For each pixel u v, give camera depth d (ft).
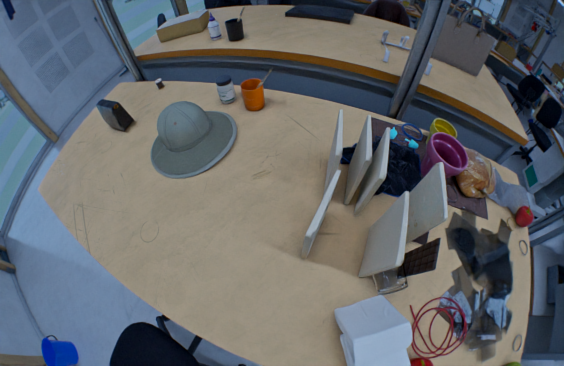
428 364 0.996
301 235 1.738
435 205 1.180
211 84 2.856
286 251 1.679
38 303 3.120
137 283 1.542
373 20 3.301
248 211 1.856
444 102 2.107
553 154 2.664
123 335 1.947
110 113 2.179
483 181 1.613
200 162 2.051
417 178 1.858
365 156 1.270
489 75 2.519
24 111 4.229
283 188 1.952
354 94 2.732
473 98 2.016
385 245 1.197
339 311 1.401
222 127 2.226
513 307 1.186
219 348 3.236
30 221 4.539
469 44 1.972
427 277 1.497
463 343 1.157
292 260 1.643
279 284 1.556
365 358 1.009
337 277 1.563
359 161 1.468
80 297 3.483
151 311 3.520
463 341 1.166
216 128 2.192
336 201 1.872
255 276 1.590
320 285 1.540
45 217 4.617
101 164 2.244
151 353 1.888
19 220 4.562
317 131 2.279
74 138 2.642
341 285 1.531
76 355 2.619
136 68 3.080
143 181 2.061
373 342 1.032
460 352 1.121
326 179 1.849
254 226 1.788
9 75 2.621
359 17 3.352
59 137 6.791
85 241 1.722
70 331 2.968
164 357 1.883
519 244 1.490
